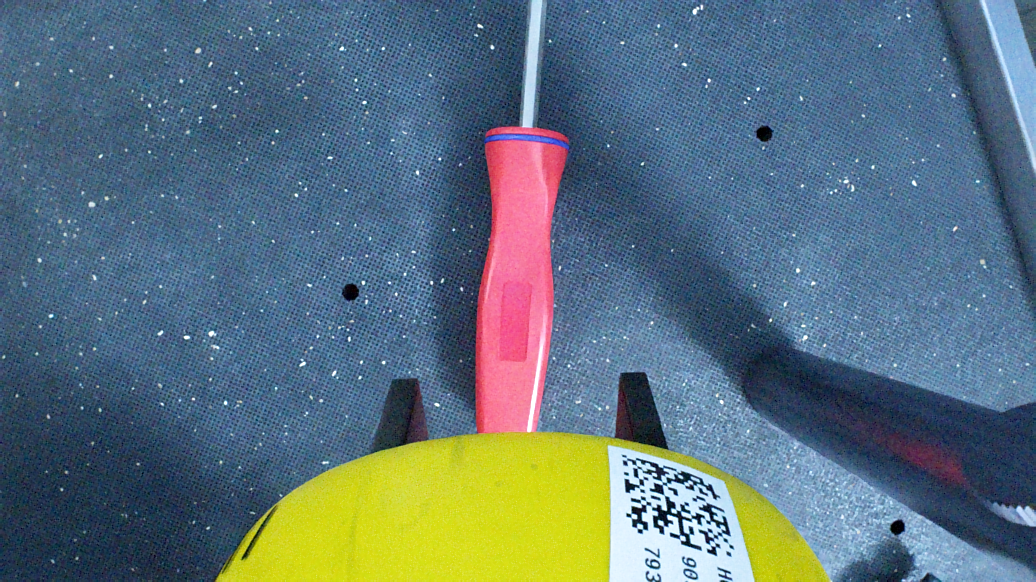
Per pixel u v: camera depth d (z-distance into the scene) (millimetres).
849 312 192
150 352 182
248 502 187
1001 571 200
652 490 54
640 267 188
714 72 185
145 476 185
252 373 184
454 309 186
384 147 182
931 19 187
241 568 55
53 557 185
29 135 177
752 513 57
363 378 186
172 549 186
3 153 177
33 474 183
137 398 183
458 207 184
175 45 177
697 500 54
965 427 104
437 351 187
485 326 164
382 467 59
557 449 58
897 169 190
